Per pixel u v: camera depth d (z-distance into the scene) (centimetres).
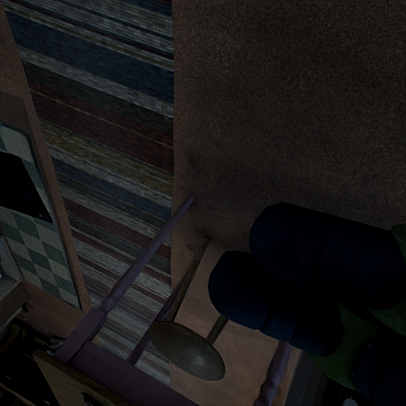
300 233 6.7
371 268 6.5
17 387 367.4
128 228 198.2
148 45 123.5
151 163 158.1
